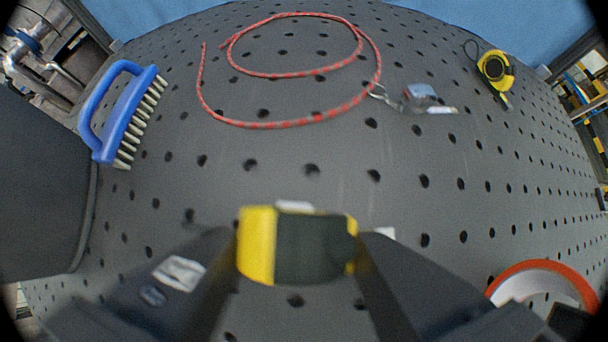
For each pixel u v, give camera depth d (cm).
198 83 18.5
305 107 16.5
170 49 24.7
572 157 12.0
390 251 6.9
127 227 13.0
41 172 6.7
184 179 14.7
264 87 17.7
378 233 8.7
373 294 5.8
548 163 12.4
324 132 15.5
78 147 12.9
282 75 17.7
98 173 15.8
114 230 12.9
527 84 19.3
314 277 6.4
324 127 15.6
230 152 15.3
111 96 22.4
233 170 14.7
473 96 17.0
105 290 10.1
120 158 15.6
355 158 14.5
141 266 11.6
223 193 14.1
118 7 22.8
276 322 10.3
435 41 21.8
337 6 25.9
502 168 13.1
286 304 10.8
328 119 15.9
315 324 10.1
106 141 12.0
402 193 13.3
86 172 13.4
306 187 13.9
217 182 14.4
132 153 16.3
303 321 10.3
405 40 21.1
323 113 16.2
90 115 9.8
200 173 14.8
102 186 15.0
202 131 16.3
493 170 13.2
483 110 16.1
